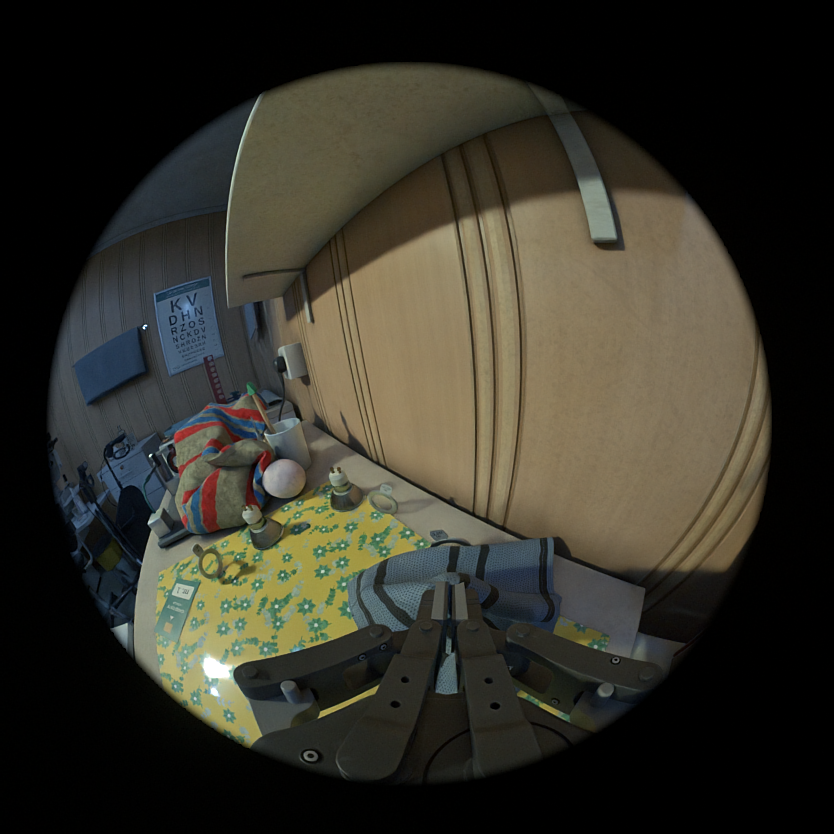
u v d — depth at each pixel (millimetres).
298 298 389
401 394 262
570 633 87
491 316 149
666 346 65
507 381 159
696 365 52
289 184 99
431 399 229
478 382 183
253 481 260
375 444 365
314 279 312
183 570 148
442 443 243
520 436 172
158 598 98
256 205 109
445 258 149
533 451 164
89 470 494
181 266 852
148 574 121
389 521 237
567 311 105
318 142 62
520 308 130
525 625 52
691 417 62
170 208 470
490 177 87
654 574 89
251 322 754
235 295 319
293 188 107
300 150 64
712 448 50
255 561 184
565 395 129
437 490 286
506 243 111
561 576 135
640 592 85
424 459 280
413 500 266
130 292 586
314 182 108
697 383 54
